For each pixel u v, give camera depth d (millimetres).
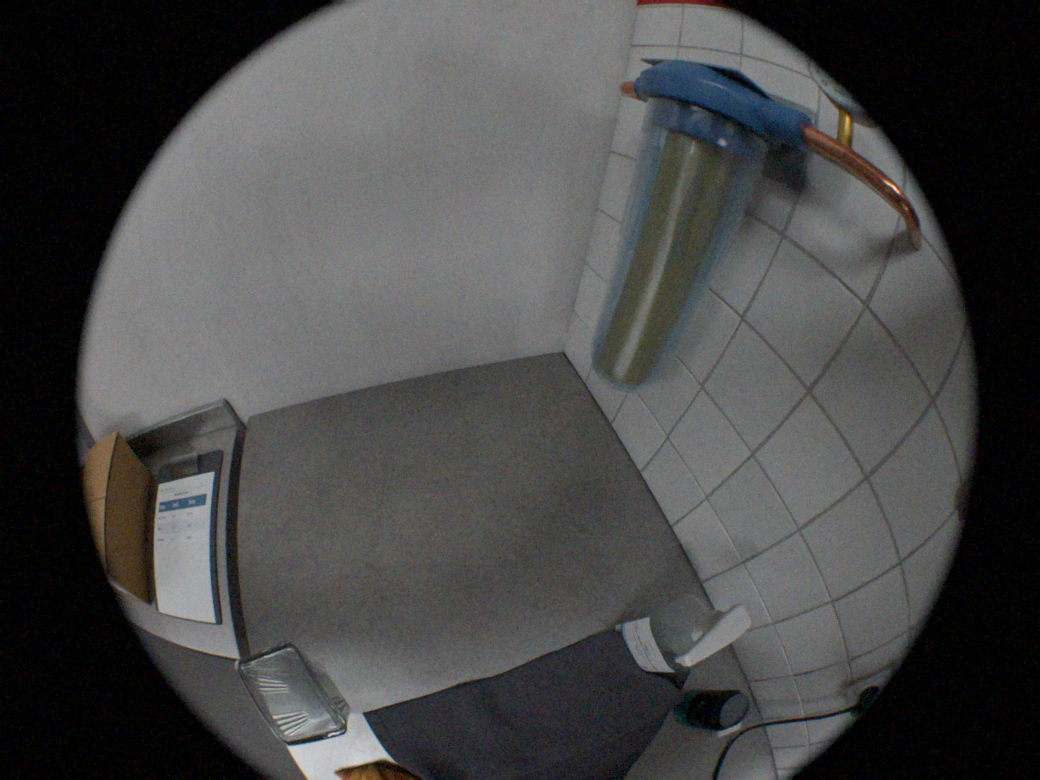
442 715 251
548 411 567
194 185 157
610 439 544
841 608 167
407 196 342
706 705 216
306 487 414
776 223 202
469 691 273
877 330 138
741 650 303
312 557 351
